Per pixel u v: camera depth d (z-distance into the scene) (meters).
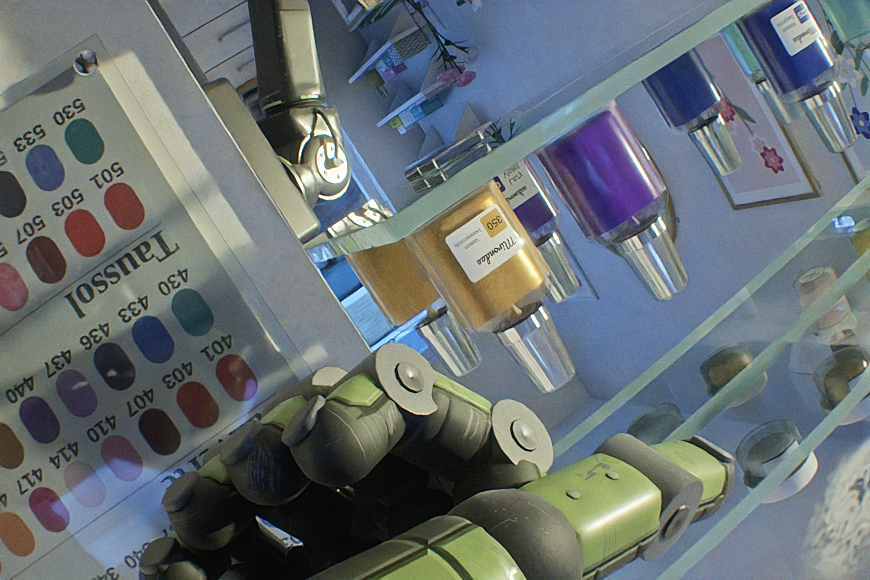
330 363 0.378
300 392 0.164
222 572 0.165
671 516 0.149
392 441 0.151
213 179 0.365
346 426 0.141
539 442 0.170
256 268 0.370
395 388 0.153
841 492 0.456
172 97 0.360
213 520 0.153
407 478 0.173
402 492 0.174
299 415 0.145
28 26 0.340
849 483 0.458
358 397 0.148
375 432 0.145
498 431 0.164
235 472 0.151
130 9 0.354
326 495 0.176
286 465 0.150
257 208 0.370
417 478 0.174
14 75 0.339
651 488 0.145
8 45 0.338
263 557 0.175
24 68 0.340
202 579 0.158
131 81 0.354
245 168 0.369
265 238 0.371
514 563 0.120
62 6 0.345
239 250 0.368
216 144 0.365
